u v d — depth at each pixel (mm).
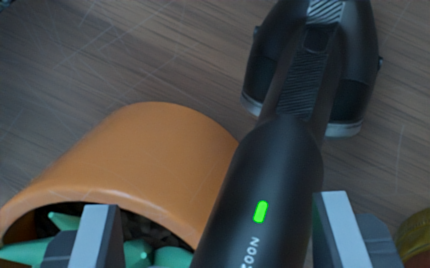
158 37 348
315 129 240
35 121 392
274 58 291
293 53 268
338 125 295
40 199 299
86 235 161
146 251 299
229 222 199
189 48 348
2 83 384
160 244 333
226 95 356
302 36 277
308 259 398
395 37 321
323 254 161
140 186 293
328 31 282
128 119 344
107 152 314
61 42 363
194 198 302
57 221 301
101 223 165
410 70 327
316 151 230
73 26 356
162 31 346
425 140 344
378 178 361
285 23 291
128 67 361
